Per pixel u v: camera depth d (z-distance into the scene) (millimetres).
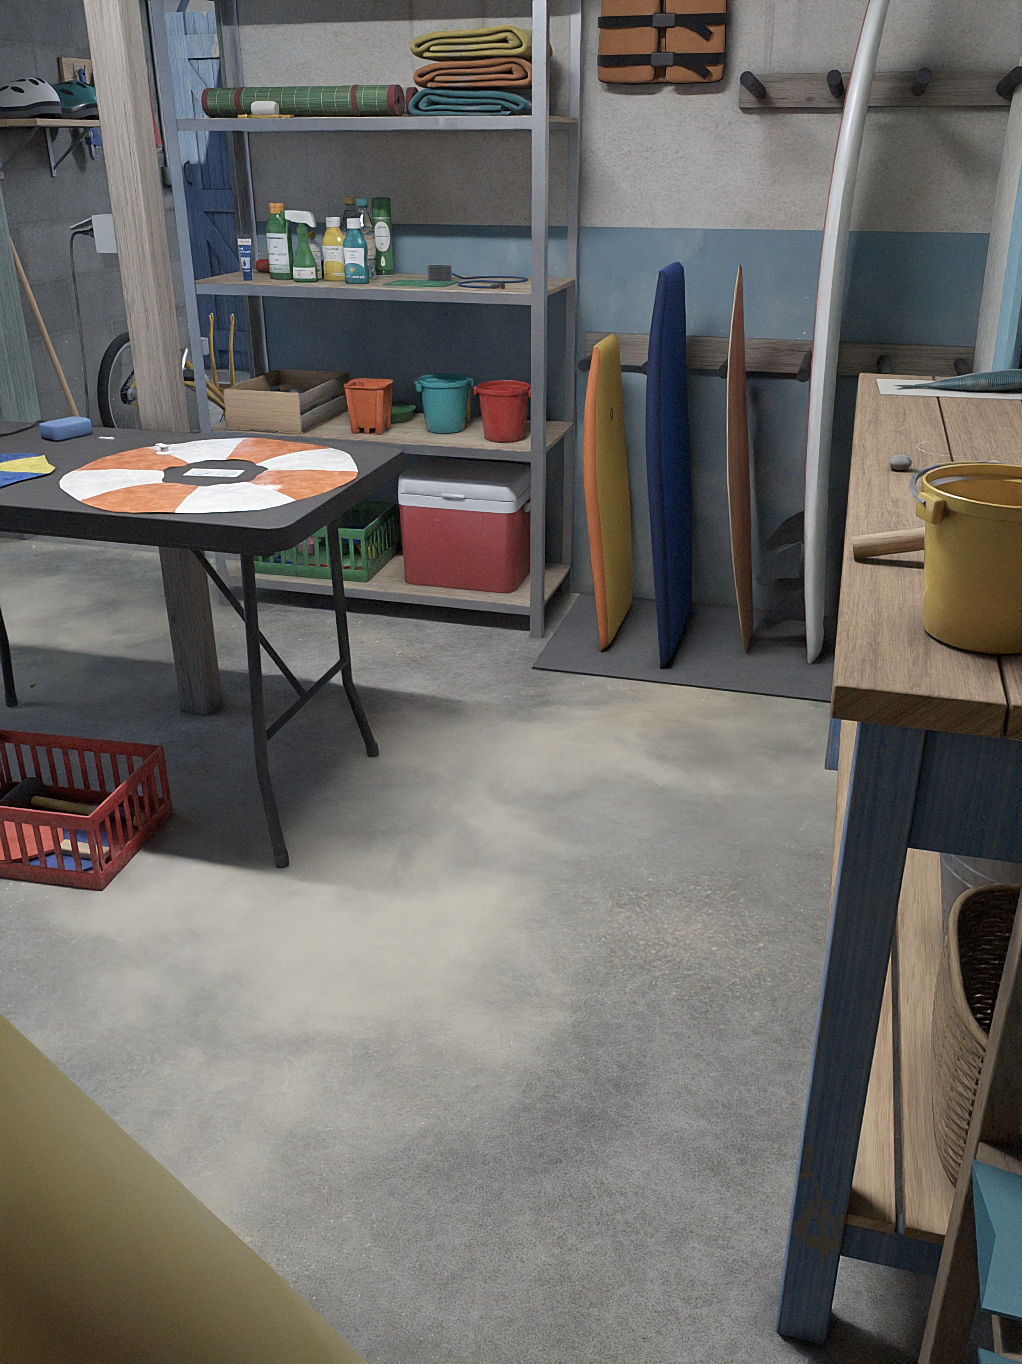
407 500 3470
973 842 1119
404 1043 1906
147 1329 78
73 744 2531
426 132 3344
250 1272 109
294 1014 1969
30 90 4160
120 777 2706
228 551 2105
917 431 1945
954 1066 1320
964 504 1040
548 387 3548
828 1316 1403
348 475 2296
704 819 2532
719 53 3000
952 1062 1327
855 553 1338
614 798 2614
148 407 2679
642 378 3459
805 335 3285
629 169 3235
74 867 2344
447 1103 1787
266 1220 1594
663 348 2910
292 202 3533
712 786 2661
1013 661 1086
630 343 3398
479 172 3348
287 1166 1678
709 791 2641
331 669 2605
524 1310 1470
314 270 3284
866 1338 1434
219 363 7530
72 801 2597
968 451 1818
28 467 2358
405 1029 1936
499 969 2075
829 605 3584
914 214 3088
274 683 3174
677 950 2123
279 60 3375
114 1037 1920
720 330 3343
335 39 3309
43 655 3350
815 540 3014
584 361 3087
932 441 1880
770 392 3374
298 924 2196
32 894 2286
